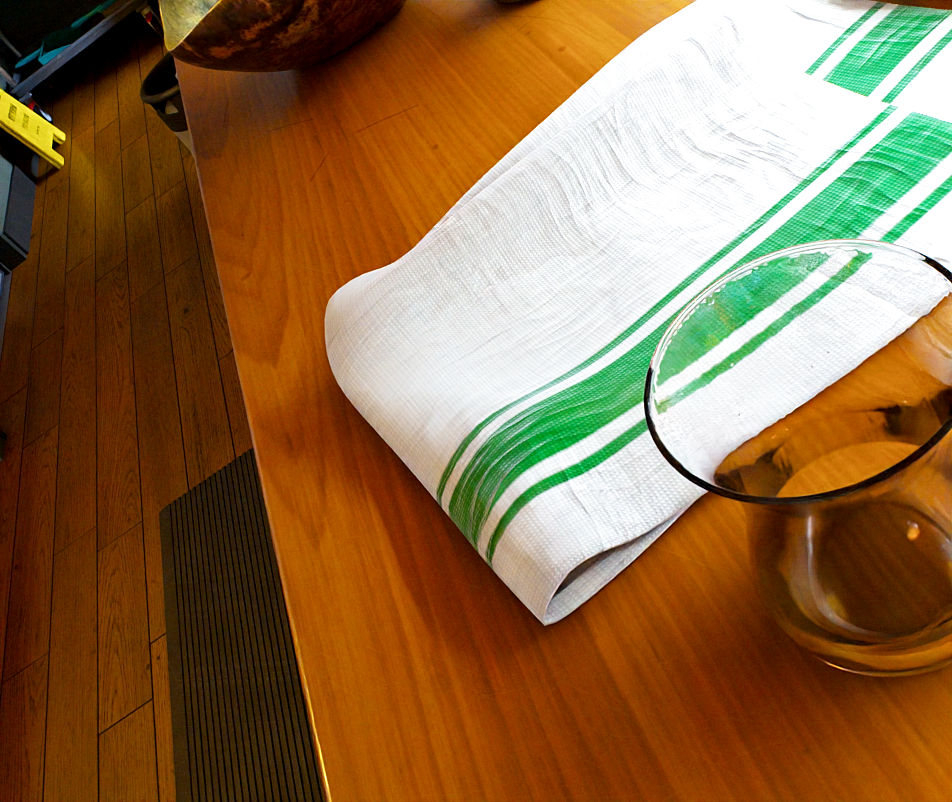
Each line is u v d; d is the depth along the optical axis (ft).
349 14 1.928
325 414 1.321
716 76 1.249
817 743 0.745
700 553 0.897
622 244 1.177
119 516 6.286
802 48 1.267
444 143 1.617
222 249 1.794
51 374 8.109
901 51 1.164
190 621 5.274
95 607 5.813
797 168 1.116
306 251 1.628
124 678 5.286
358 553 1.124
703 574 0.883
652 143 1.250
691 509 0.932
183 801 4.524
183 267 8.093
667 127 1.249
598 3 1.646
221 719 4.724
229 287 1.688
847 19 1.254
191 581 5.478
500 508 0.973
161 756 4.790
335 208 1.670
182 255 8.248
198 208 8.688
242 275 1.691
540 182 1.219
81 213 10.136
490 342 1.201
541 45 1.657
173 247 8.442
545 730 0.866
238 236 1.793
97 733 5.126
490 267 1.243
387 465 1.192
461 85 1.715
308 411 1.345
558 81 1.554
